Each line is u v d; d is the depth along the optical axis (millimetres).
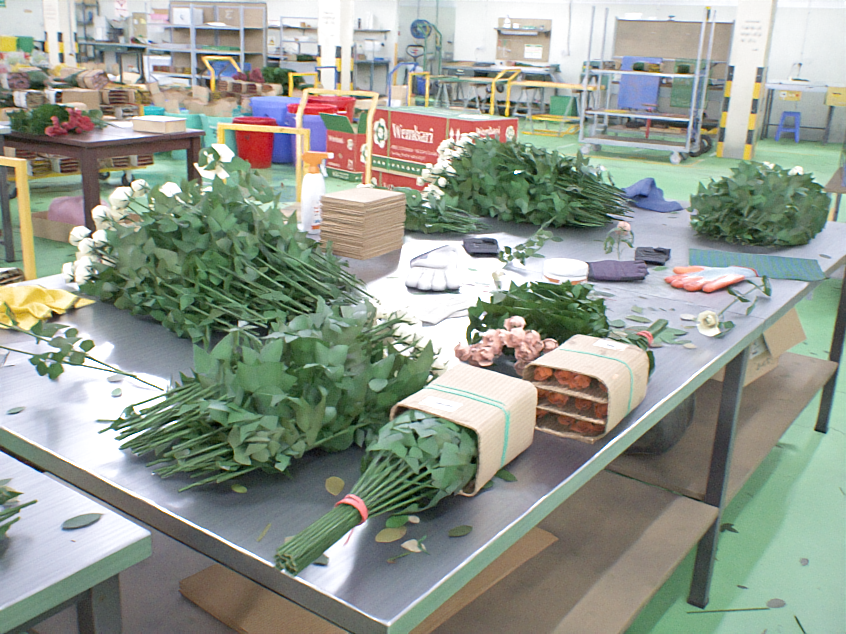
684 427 2529
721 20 14186
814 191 2949
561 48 15556
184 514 1143
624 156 11148
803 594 2372
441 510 1177
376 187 2887
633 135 13652
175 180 8203
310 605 1016
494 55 16190
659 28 11971
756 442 2573
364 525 1134
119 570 1072
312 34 17973
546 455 1343
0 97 6920
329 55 13895
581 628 1732
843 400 3690
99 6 20608
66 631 1666
